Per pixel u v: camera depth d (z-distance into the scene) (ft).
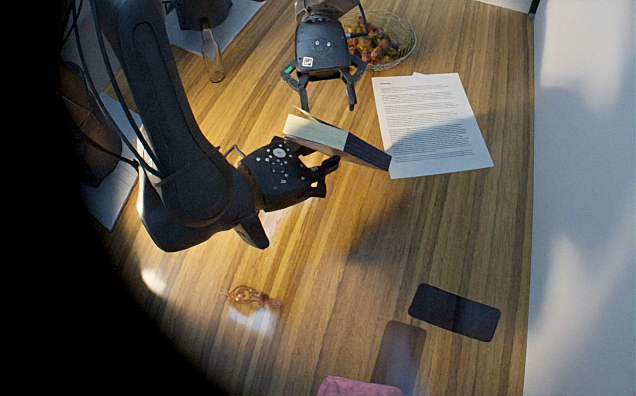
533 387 1.360
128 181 1.573
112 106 1.887
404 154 2.534
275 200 1.549
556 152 2.300
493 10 4.149
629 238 1.188
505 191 2.498
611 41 1.883
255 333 1.317
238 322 1.322
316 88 2.761
